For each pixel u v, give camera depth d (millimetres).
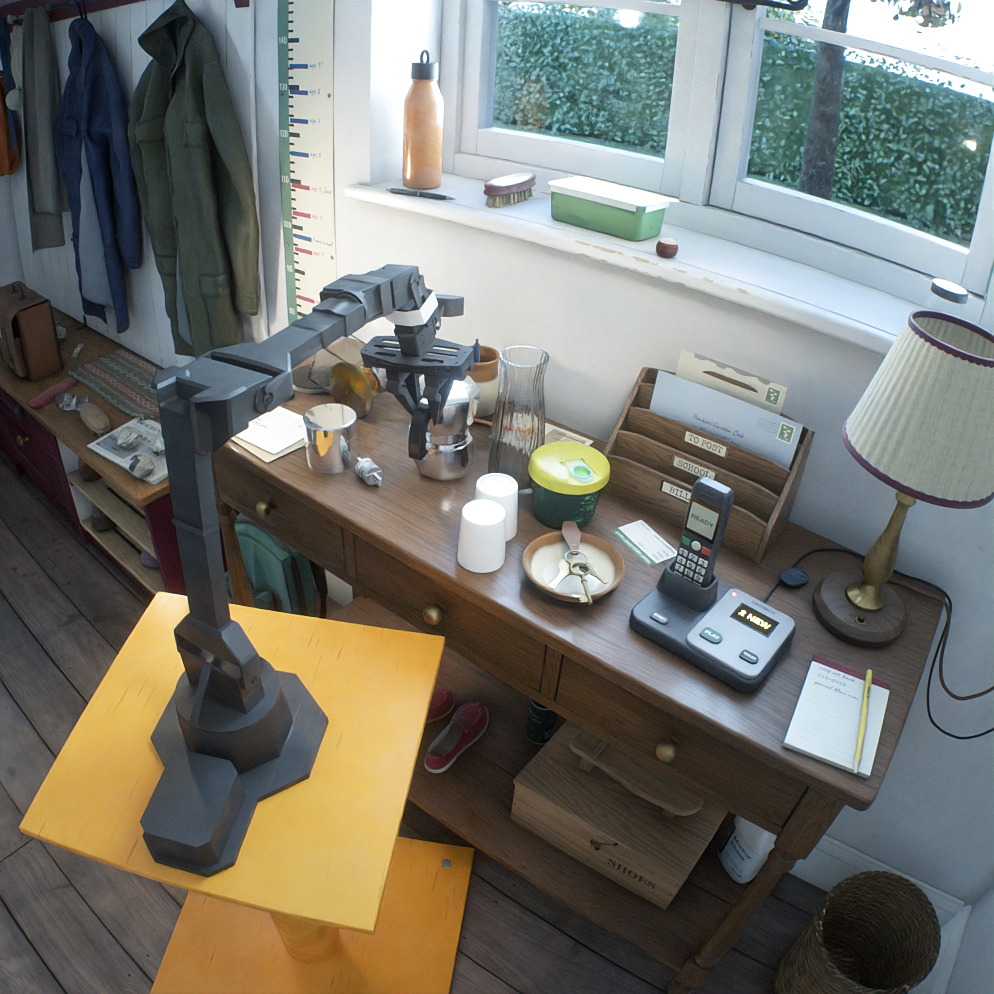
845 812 1270
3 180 2439
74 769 783
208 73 1342
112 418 1891
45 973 1094
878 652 863
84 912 1222
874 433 745
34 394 1993
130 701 881
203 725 769
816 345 965
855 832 1273
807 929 1095
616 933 1160
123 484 1649
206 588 718
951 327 752
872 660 852
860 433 768
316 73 1286
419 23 1241
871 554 866
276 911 679
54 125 1927
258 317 1711
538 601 922
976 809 1070
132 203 1764
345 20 1188
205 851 685
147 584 1910
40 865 1288
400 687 941
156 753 821
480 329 1331
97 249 1964
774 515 968
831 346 952
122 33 1586
